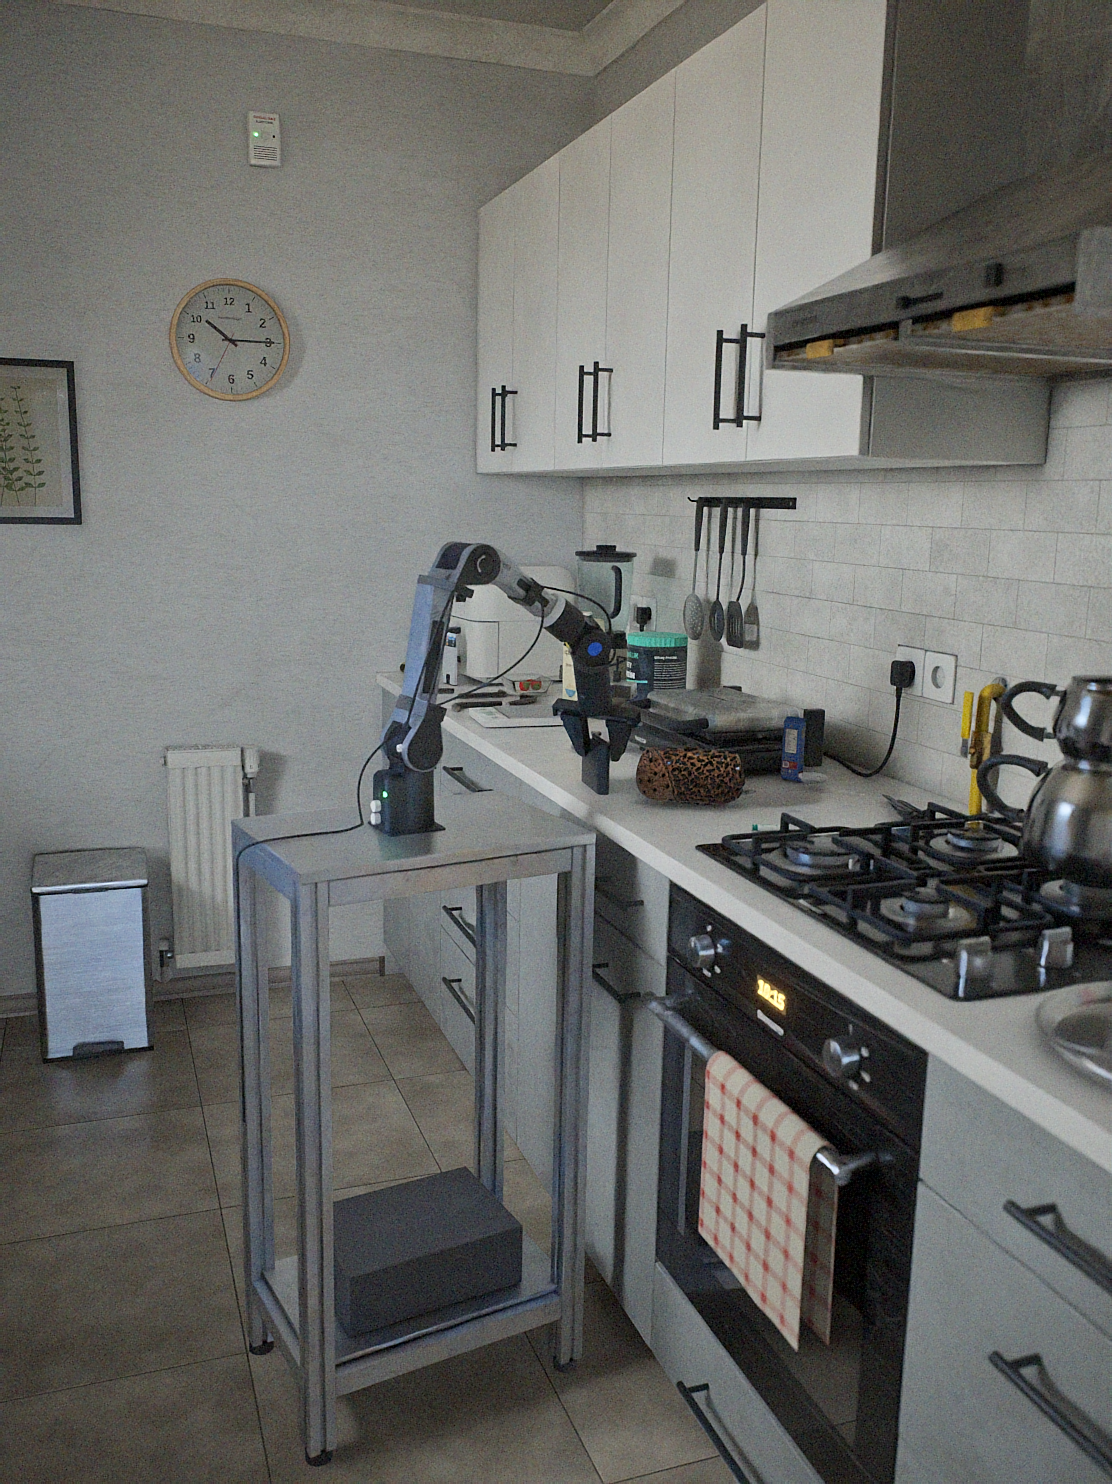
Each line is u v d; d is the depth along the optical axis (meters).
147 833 3.423
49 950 3.055
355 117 3.268
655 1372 2.045
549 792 2.210
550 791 2.205
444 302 3.430
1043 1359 1.107
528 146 3.429
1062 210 1.278
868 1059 1.343
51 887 3.029
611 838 1.949
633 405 2.500
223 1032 3.306
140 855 3.286
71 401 3.144
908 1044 1.277
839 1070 1.357
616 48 3.275
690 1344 1.803
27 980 3.388
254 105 3.183
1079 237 1.160
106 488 3.231
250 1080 1.971
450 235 3.403
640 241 2.434
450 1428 1.914
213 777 3.357
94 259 3.126
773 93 1.949
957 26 1.712
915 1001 1.257
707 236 2.174
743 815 1.993
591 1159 2.148
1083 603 1.827
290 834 1.843
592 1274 2.301
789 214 1.922
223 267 3.228
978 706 1.994
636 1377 2.033
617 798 2.091
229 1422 1.917
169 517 3.294
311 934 1.687
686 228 2.248
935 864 1.718
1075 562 1.838
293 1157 2.688
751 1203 1.461
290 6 3.134
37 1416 1.923
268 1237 2.033
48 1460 1.836
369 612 3.516
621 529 3.404
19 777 3.288
